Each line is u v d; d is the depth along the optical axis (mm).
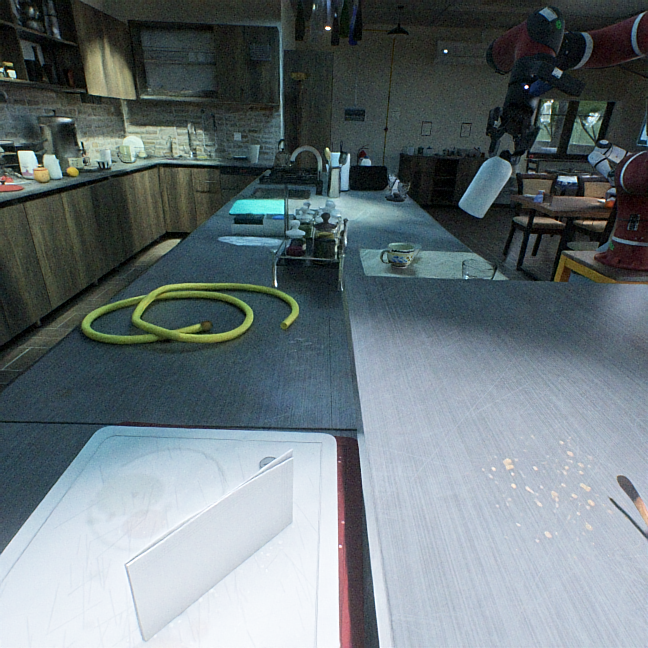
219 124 5110
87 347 851
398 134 7481
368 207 2400
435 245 1680
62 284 3043
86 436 616
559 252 3695
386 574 183
